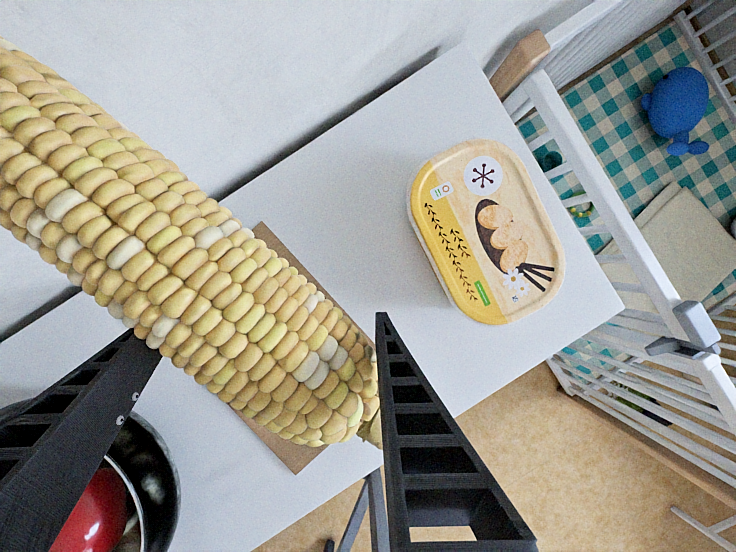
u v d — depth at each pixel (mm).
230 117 269
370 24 268
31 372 373
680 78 959
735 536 1240
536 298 320
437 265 313
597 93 1061
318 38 246
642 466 1218
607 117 1066
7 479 66
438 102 368
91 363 93
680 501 1228
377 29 280
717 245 1073
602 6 484
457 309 319
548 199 377
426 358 383
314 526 1200
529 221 316
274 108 294
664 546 1236
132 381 100
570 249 380
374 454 387
